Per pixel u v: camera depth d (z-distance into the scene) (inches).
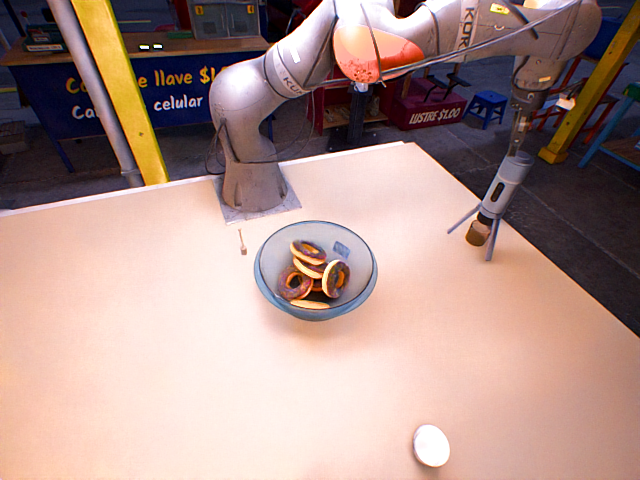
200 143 125.55
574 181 121.10
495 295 37.95
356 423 27.69
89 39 52.38
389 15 25.70
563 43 24.77
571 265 91.00
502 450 26.87
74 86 92.67
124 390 28.53
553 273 40.83
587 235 100.39
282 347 32.08
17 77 86.77
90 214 43.74
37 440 25.61
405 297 37.06
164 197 47.03
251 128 37.52
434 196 50.70
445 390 30.03
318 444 26.46
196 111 109.70
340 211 46.97
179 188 48.66
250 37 109.24
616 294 84.63
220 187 48.68
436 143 135.65
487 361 32.22
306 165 54.82
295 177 52.23
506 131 146.90
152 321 33.28
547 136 145.85
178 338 32.15
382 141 134.36
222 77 35.06
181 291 35.99
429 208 48.56
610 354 33.47
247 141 38.45
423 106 136.76
